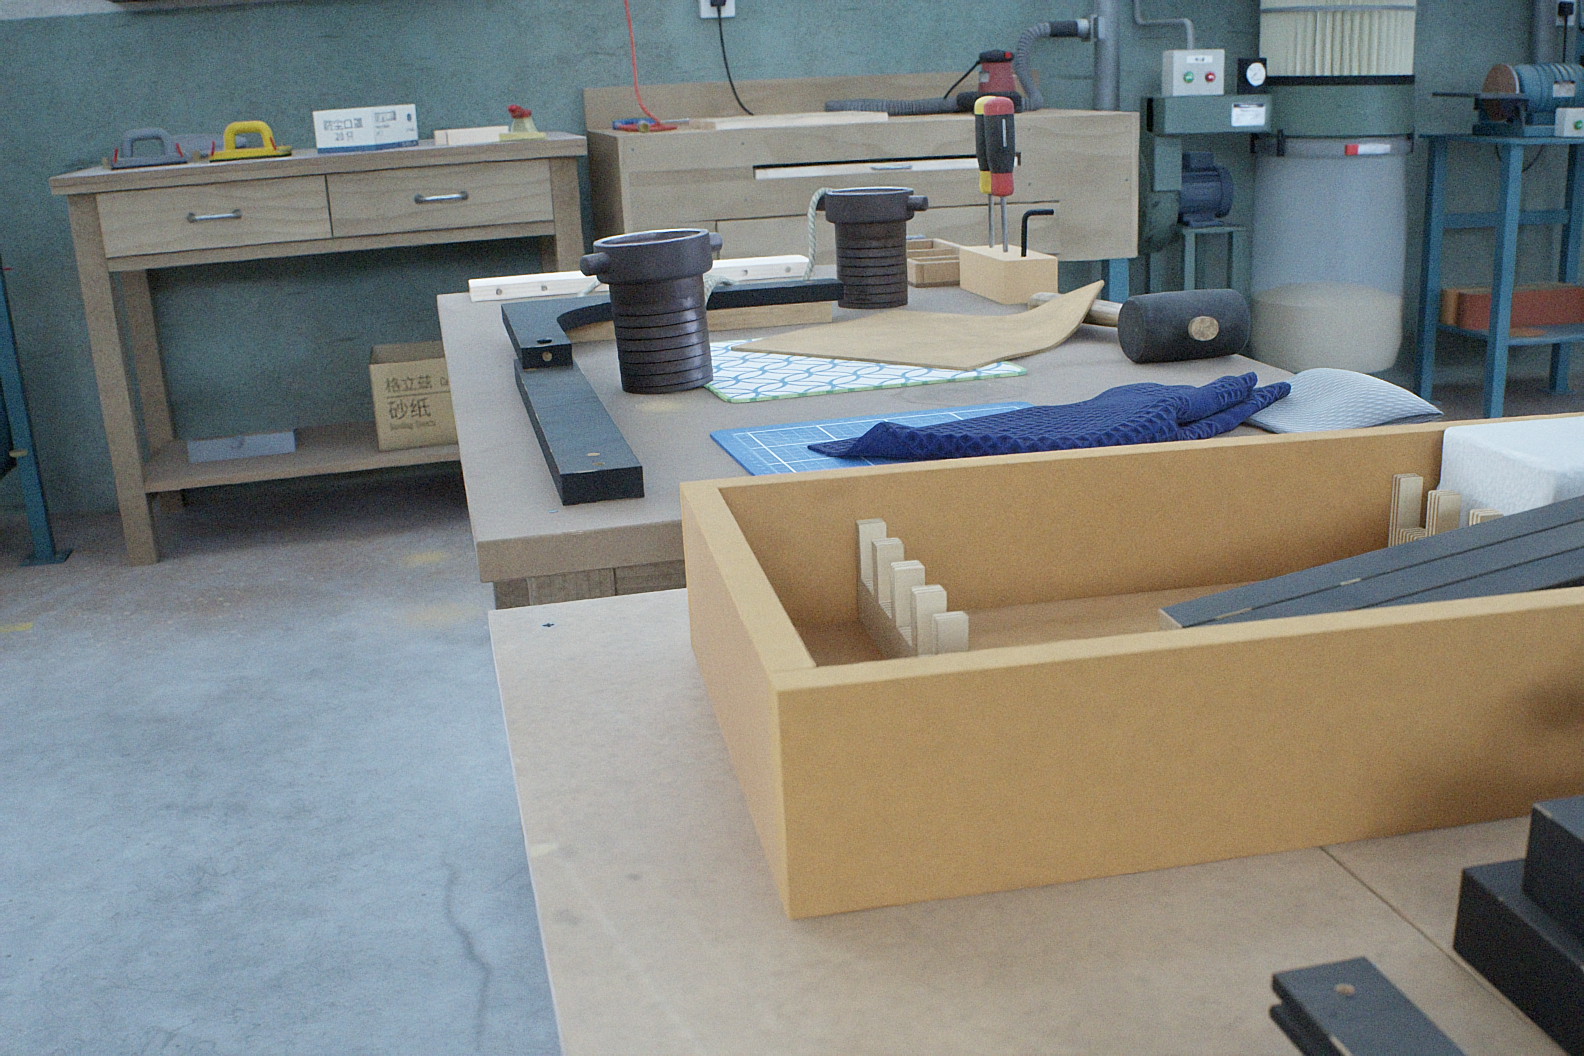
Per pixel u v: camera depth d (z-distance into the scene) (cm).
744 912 50.2
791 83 408.9
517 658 72.8
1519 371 495.3
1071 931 48.4
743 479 70.9
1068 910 49.6
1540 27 448.9
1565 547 56.3
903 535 72.2
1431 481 76.6
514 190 349.1
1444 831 53.3
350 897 205.7
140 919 201.5
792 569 71.7
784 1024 44.2
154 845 221.6
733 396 126.9
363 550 359.6
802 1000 45.4
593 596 97.3
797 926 49.3
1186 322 133.0
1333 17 391.2
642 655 72.5
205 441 369.5
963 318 160.5
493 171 346.7
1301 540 76.3
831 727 47.7
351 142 337.6
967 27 418.8
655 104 402.2
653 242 125.2
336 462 362.6
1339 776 51.9
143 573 350.3
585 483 97.9
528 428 120.3
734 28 404.4
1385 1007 38.8
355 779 240.9
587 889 52.0
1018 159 367.0
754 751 53.6
